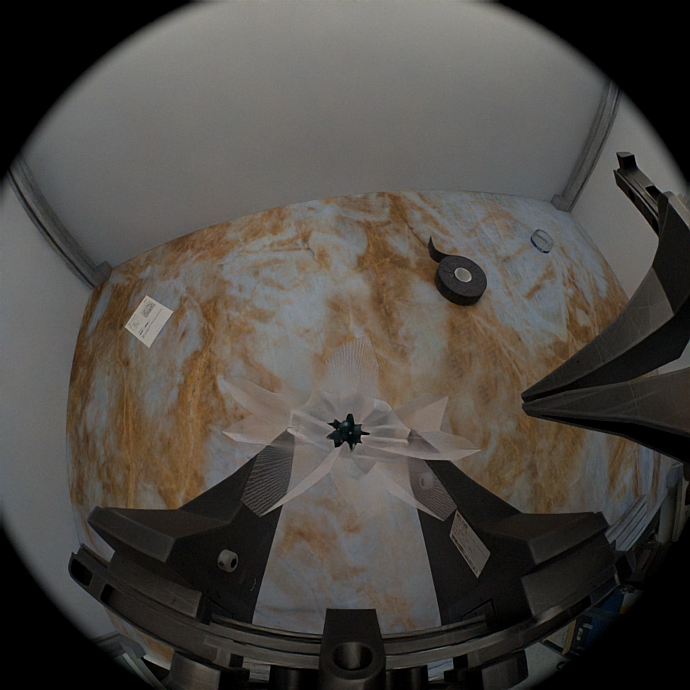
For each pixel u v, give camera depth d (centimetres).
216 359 36.4
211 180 39.1
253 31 13.8
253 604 5.8
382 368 35.3
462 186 51.3
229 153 35.2
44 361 27.7
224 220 48.8
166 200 38.9
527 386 33.5
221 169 37.7
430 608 21.8
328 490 29.4
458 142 39.8
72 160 18.1
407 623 20.9
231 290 41.3
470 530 5.2
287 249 44.4
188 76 17.9
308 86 26.8
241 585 5.4
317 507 28.5
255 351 36.7
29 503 13.1
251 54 18.3
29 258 21.1
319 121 33.8
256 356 36.4
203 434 32.1
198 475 29.8
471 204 50.3
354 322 38.2
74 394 34.1
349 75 25.7
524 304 39.2
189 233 48.6
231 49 16.1
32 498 14.5
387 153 42.2
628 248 35.9
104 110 14.2
